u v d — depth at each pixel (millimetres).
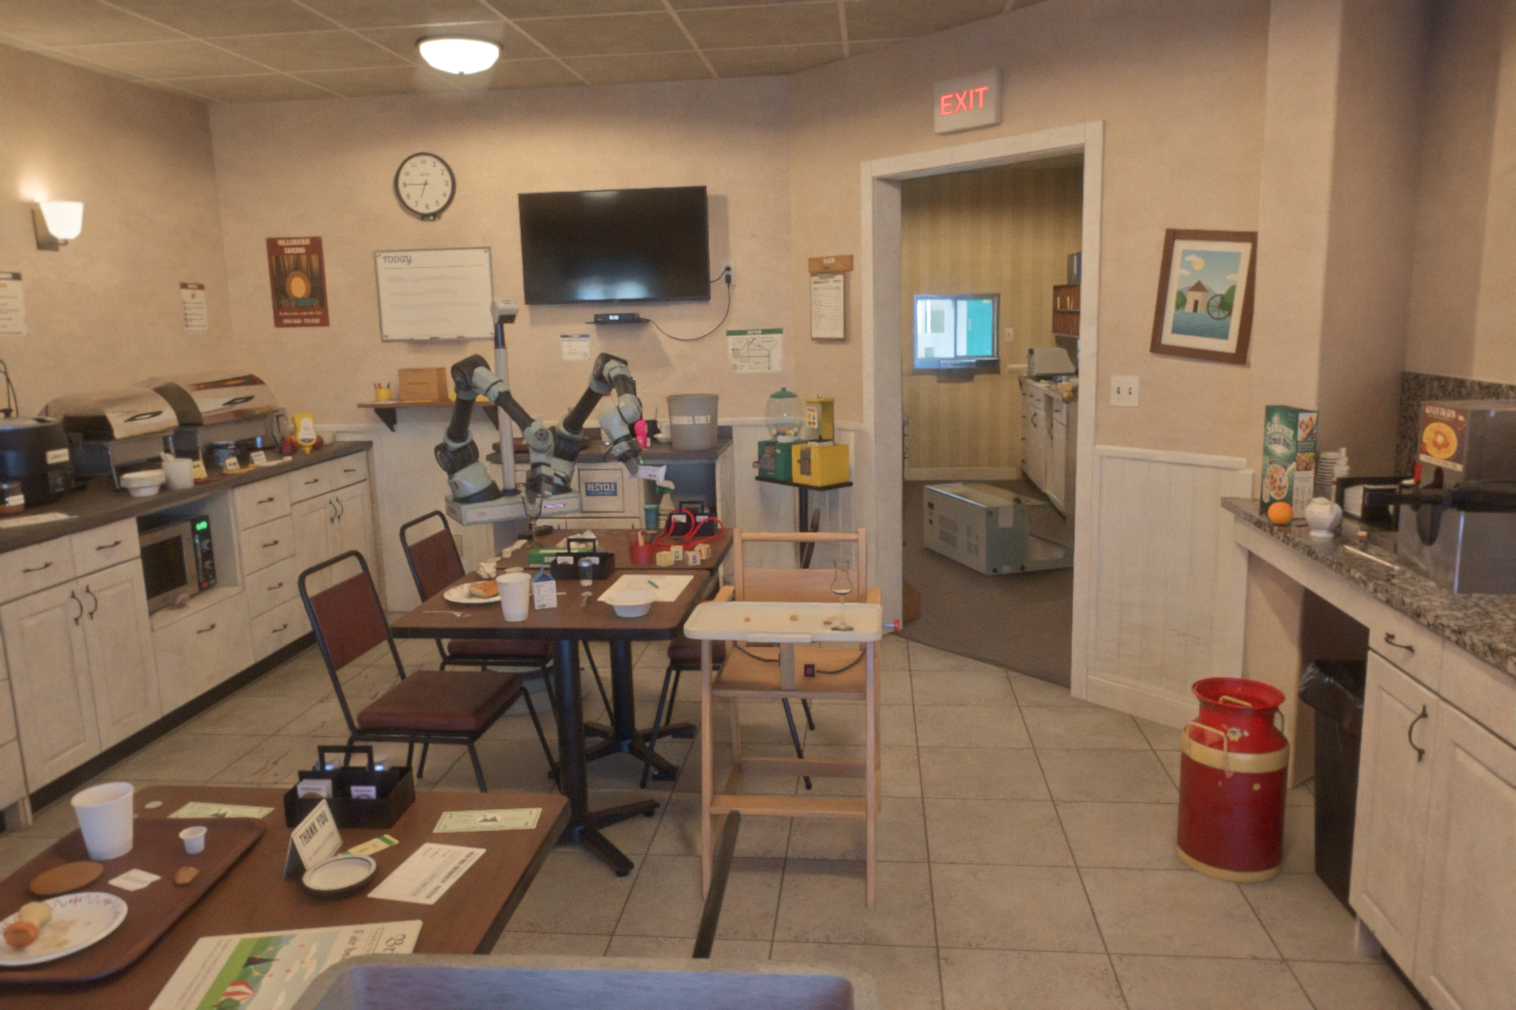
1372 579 2331
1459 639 1975
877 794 3062
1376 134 3152
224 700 4403
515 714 4147
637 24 4047
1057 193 8877
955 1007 2358
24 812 3318
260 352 5509
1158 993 2386
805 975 995
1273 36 3077
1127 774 3488
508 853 1581
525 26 4031
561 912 2775
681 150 5104
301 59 4445
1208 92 3465
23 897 1488
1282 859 2875
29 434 3708
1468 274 3111
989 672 4485
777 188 5089
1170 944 2566
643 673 4591
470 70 4277
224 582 4449
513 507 4119
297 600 4852
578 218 5127
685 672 4588
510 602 2764
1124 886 2824
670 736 3903
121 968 1296
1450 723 2046
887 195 4708
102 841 1578
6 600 3231
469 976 1019
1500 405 2570
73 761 3494
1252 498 3296
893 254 4775
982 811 3262
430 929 1390
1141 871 2896
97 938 1362
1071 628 5052
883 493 4921
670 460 4871
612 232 5122
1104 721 3931
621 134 5121
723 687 2840
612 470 4892
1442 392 3223
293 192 5341
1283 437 3011
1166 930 2623
